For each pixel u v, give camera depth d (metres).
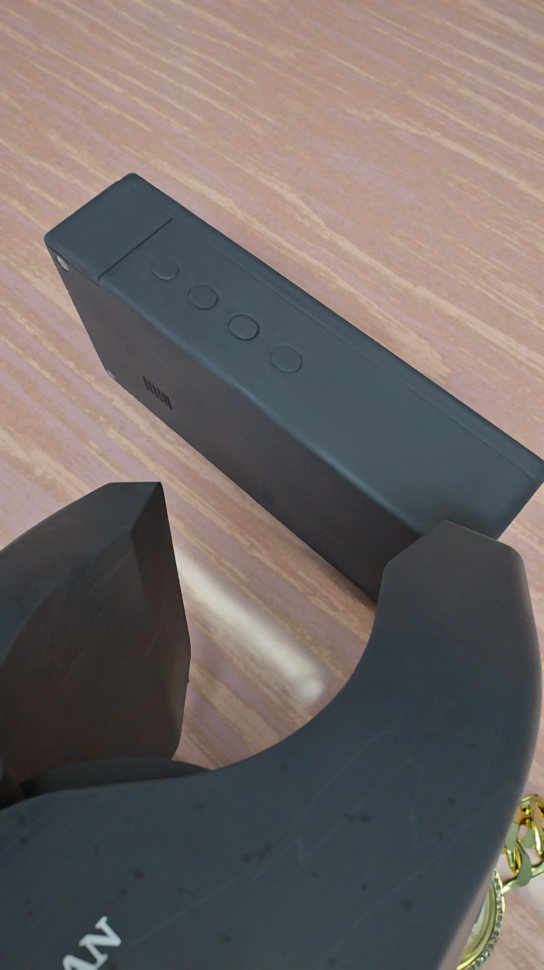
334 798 0.071
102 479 0.248
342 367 0.171
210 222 0.298
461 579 0.107
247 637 0.223
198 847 0.067
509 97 0.328
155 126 0.325
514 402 0.257
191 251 0.187
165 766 0.089
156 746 0.149
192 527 0.240
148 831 0.069
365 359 0.171
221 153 0.316
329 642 0.222
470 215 0.297
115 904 0.063
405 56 0.342
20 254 0.294
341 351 0.173
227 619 0.226
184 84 0.337
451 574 0.108
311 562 0.233
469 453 0.160
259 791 0.072
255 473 0.214
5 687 0.089
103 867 0.066
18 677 0.093
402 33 0.350
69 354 0.271
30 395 0.264
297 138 0.319
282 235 0.294
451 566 0.110
